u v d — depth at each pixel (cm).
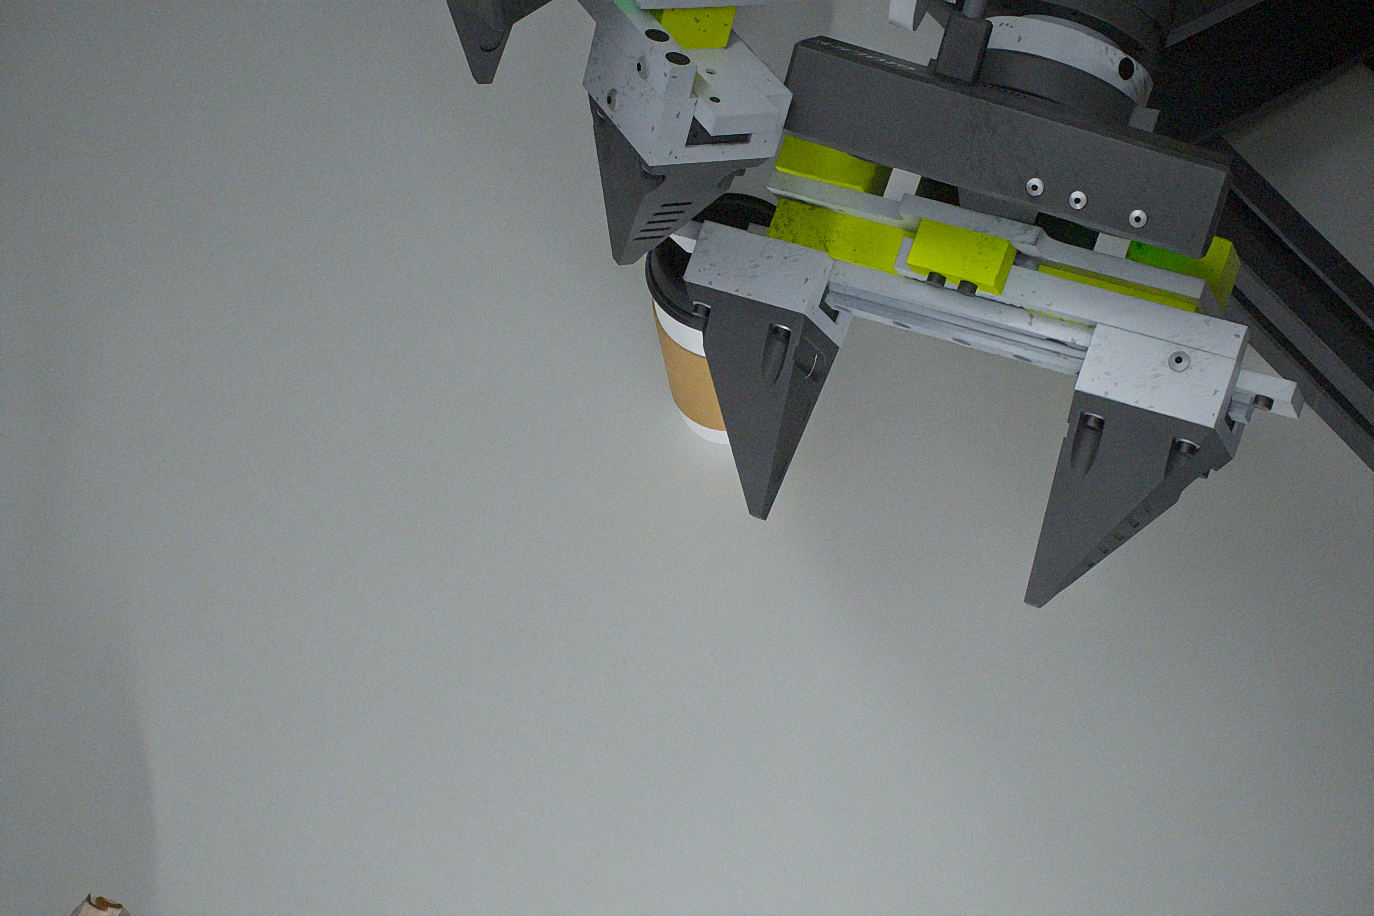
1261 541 100.4
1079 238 73.1
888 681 96.8
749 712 96.1
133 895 92.0
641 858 92.6
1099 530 71.2
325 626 98.6
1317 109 113.8
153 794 94.4
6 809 94.1
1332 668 96.9
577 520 101.3
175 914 91.6
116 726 96.1
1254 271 103.2
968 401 104.5
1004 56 73.0
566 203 111.0
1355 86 114.6
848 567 99.9
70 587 99.7
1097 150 65.8
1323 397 102.7
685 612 98.7
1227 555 100.0
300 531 101.2
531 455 103.2
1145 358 70.4
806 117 67.7
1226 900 91.4
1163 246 66.0
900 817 93.5
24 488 102.5
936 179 67.3
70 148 113.3
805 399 76.8
